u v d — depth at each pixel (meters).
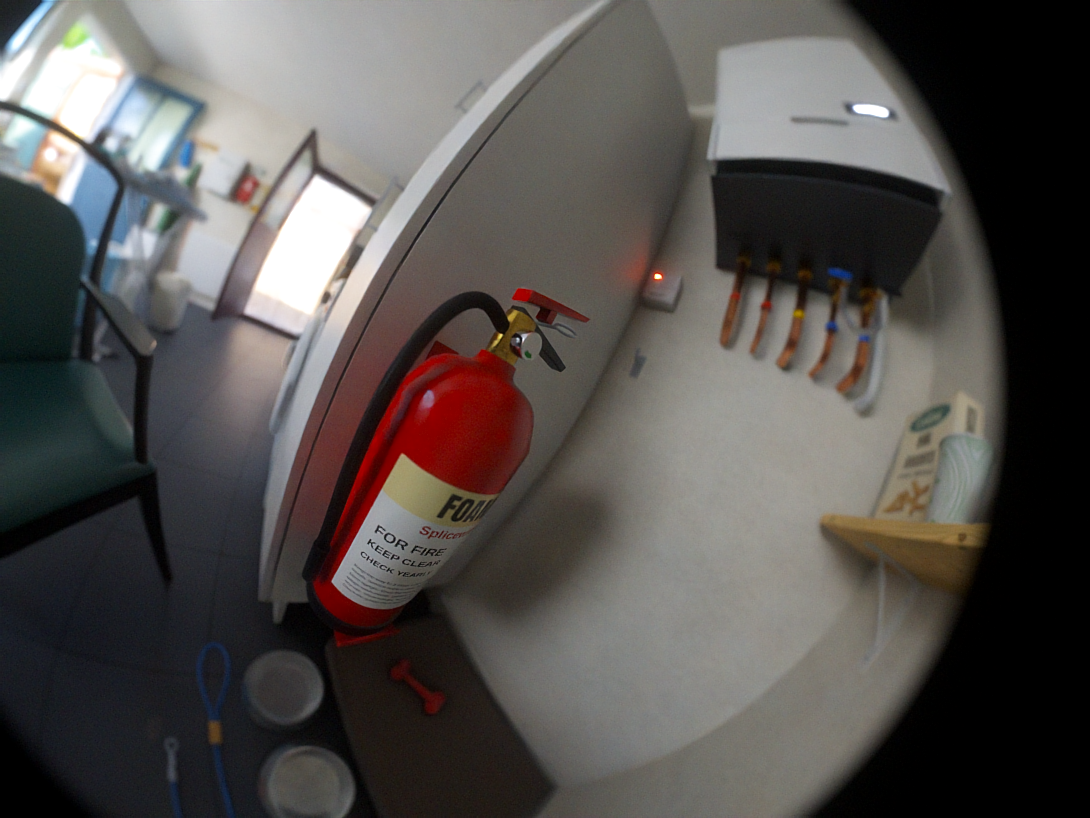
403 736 0.232
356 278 0.388
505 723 0.306
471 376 0.192
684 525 0.321
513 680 0.401
